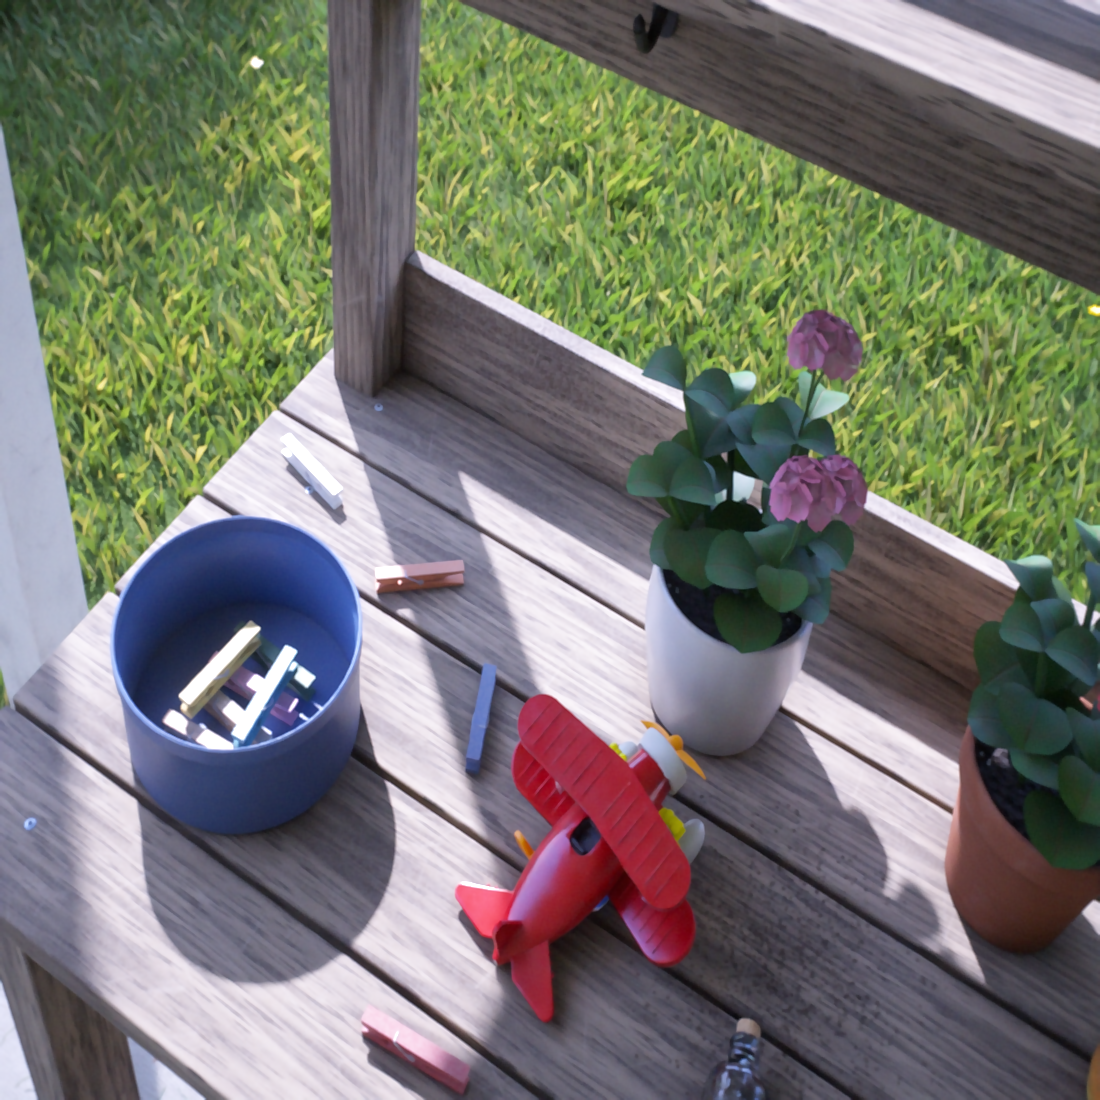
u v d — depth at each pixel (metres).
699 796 0.896
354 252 1.037
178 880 0.812
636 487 0.822
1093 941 0.861
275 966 0.784
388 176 1.009
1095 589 0.776
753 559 0.819
